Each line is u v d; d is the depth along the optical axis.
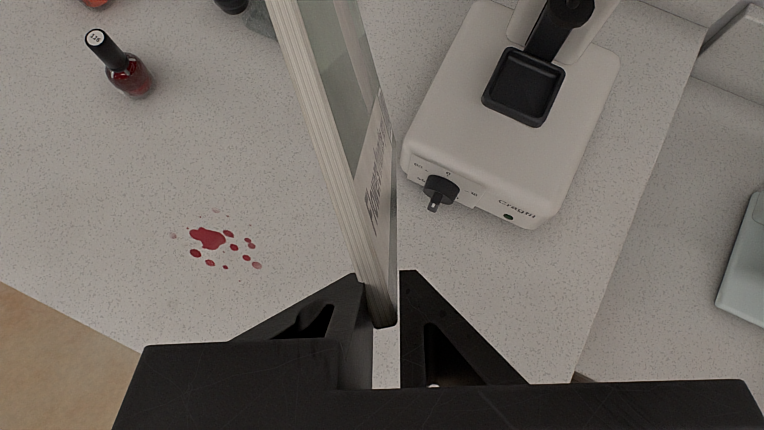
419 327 0.114
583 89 0.410
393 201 0.197
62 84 0.486
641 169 0.472
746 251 0.513
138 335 0.436
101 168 0.468
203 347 0.084
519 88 0.391
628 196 0.466
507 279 0.449
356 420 0.072
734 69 0.533
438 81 0.413
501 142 0.400
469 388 0.074
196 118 0.480
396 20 0.504
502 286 0.447
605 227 0.460
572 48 0.388
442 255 0.453
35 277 0.446
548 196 0.391
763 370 0.501
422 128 0.402
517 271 0.450
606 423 0.069
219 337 0.436
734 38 0.500
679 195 0.540
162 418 0.075
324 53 0.121
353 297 0.113
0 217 0.457
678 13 0.502
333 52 0.137
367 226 0.118
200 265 0.449
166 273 0.448
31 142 0.473
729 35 0.499
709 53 0.529
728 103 0.563
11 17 0.501
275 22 0.103
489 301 0.444
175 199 0.462
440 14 0.505
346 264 0.451
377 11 0.506
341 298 0.113
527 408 0.071
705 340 0.507
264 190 0.465
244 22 0.502
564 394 0.072
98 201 0.461
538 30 0.362
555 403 0.071
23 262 0.449
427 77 0.491
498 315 0.442
